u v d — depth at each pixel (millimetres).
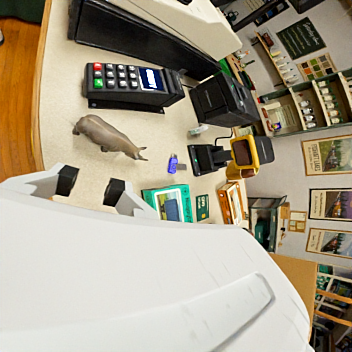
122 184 85
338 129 1019
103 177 216
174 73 234
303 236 1509
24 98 657
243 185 547
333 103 878
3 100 567
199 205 355
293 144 1473
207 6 165
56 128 170
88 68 161
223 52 276
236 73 1221
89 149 204
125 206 78
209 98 333
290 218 1650
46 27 131
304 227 1493
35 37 609
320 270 1164
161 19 162
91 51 194
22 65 602
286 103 1355
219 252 50
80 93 191
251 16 173
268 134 1295
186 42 236
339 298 107
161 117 303
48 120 161
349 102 751
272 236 1474
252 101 375
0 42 463
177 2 139
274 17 933
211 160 322
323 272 1114
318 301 1069
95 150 210
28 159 707
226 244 58
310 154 1334
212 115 344
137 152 208
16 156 654
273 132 1552
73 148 188
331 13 577
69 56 168
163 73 223
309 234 1431
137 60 267
